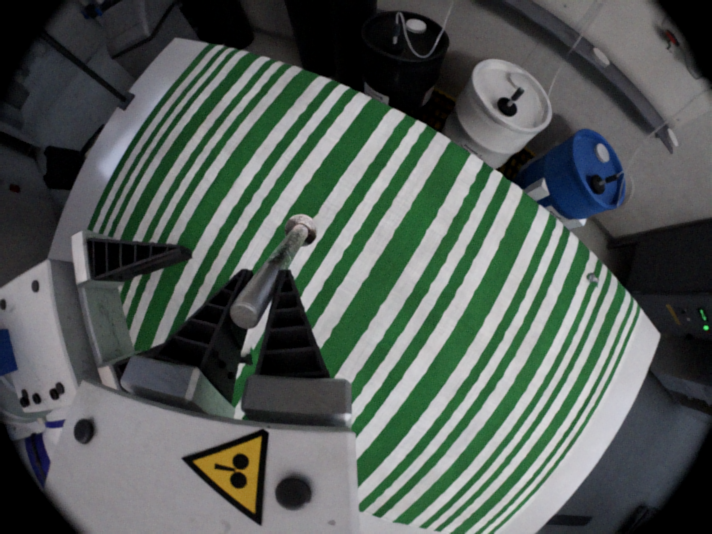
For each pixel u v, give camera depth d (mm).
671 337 961
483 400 445
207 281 469
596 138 655
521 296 460
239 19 1123
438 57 663
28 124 1470
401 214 474
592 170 657
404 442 440
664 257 732
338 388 61
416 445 439
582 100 701
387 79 774
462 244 469
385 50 688
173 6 772
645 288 805
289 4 789
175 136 497
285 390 60
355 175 481
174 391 54
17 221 647
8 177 811
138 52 793
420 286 464
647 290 787
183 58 522
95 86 1424
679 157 478
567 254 461
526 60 733
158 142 497
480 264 466
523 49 694
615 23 329
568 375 444
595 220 1231
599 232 1253
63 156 1045
